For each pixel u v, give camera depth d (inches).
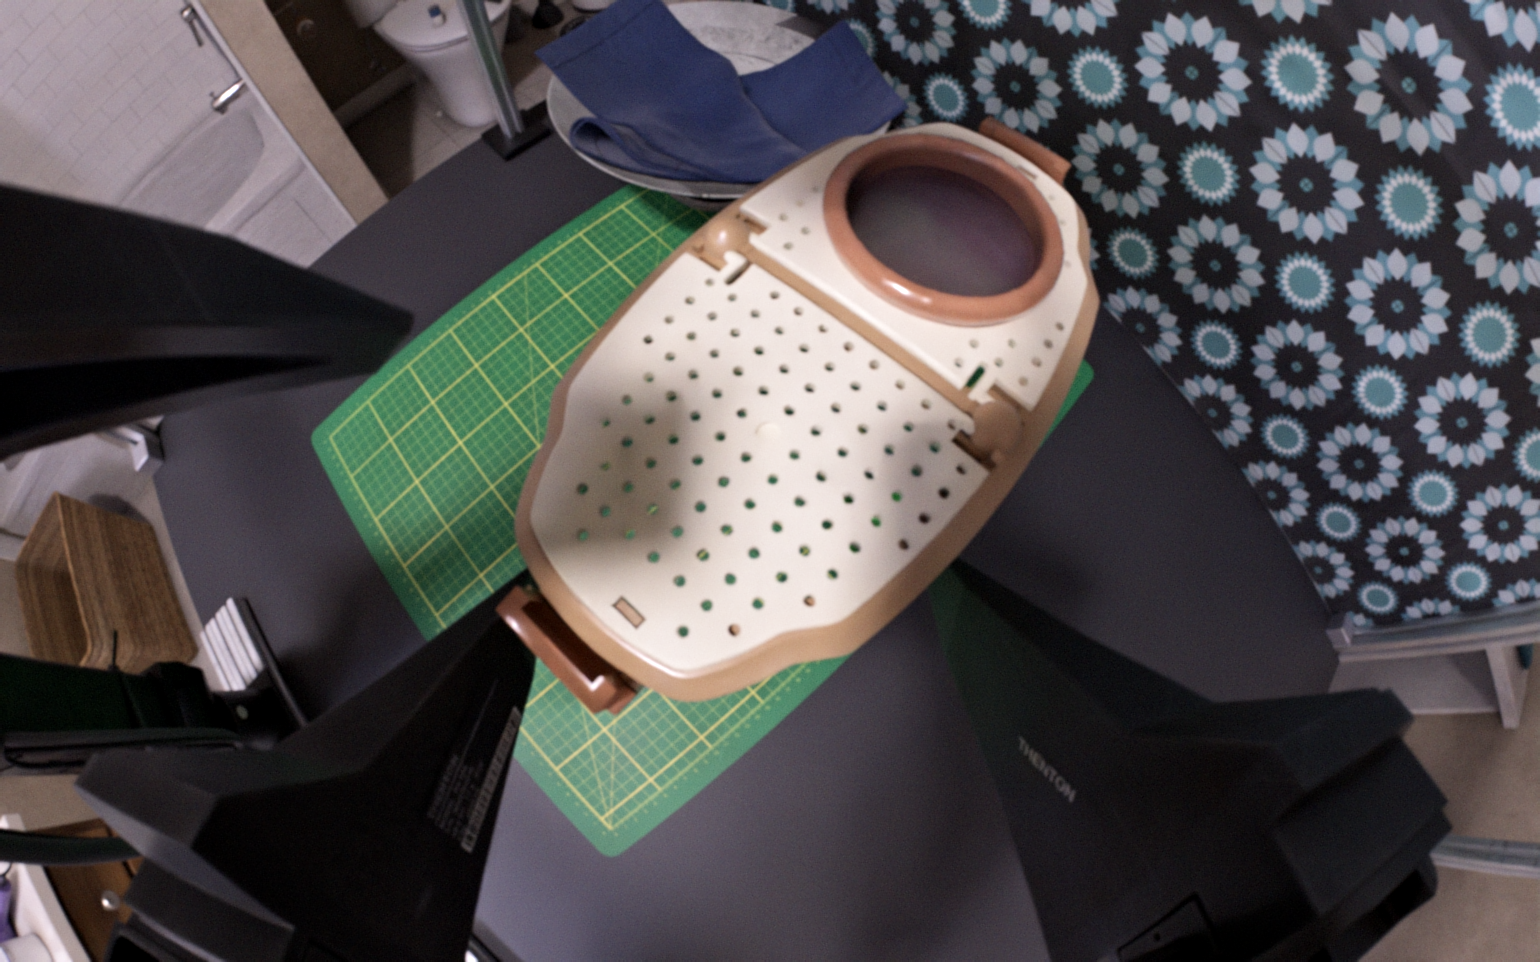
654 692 15.19
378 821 2.06
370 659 15.07
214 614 15.00
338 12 47.42
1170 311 16.91
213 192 49.84
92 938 10.13
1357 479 12.63
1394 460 10.79
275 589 15.46
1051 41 13.31
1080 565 16.59
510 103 18.87
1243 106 9.67
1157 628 16.01
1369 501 12.42
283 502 16.31
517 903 13.19
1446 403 8.10
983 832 14.19
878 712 15.27
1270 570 16.63
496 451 16.98
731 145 17.23
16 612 26.87
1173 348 17.80
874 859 13.98
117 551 37.07
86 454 36.88
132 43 27.71
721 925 13.30
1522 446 5.61
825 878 13.80
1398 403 9.89
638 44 17.47
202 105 41.80
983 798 14.51
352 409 17.24
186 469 16.45
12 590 27.42
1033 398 3.37
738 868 13.86
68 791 22.79
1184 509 17.24
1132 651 15.79
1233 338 15.06
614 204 19.77
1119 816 2.01
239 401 17.32
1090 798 2.24
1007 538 16.79
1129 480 17.48
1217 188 12.22
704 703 15.16
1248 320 14.08
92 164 33.18
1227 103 10.05
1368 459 11.86
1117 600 16.28
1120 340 19.11
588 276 18.82
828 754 14.90
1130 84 12.29
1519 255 4.00
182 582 44.30
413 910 2.14
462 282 18.81
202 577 15.34
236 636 14.15
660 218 19.60
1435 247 6.54
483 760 3.08
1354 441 12.17
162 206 44.70
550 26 68.64
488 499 16.56
